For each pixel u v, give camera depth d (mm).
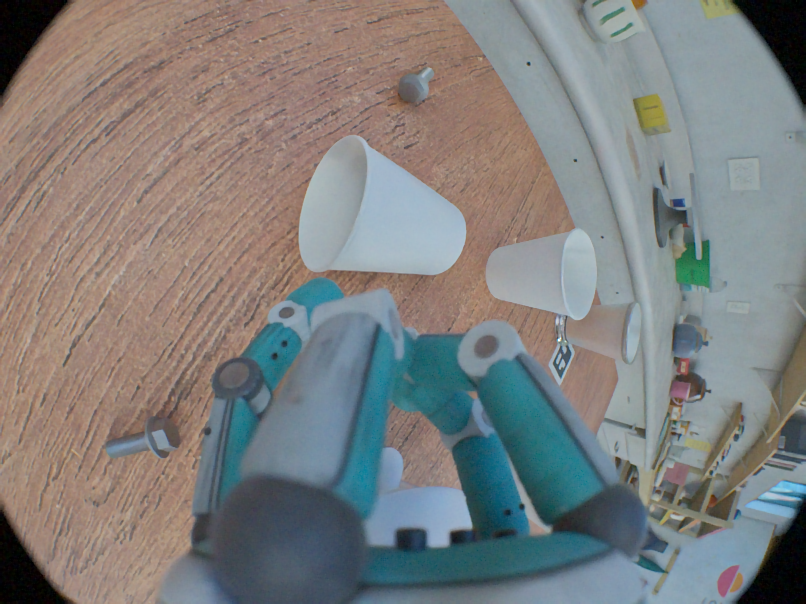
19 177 75
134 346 134
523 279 245
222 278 163
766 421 888
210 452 65
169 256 143
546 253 225
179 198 143
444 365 83
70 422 106
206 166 149
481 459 89
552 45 267
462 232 191
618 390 886
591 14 279
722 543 1645
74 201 104
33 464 83
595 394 514
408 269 185
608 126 321
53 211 96
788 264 484
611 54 391
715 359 1024
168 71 122
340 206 198
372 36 199
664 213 497
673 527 2332
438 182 249
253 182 167
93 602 82
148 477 135
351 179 189
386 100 214
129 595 106
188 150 141
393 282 231
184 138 139
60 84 78
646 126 459
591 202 441
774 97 256
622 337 290
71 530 91
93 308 118
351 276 211
